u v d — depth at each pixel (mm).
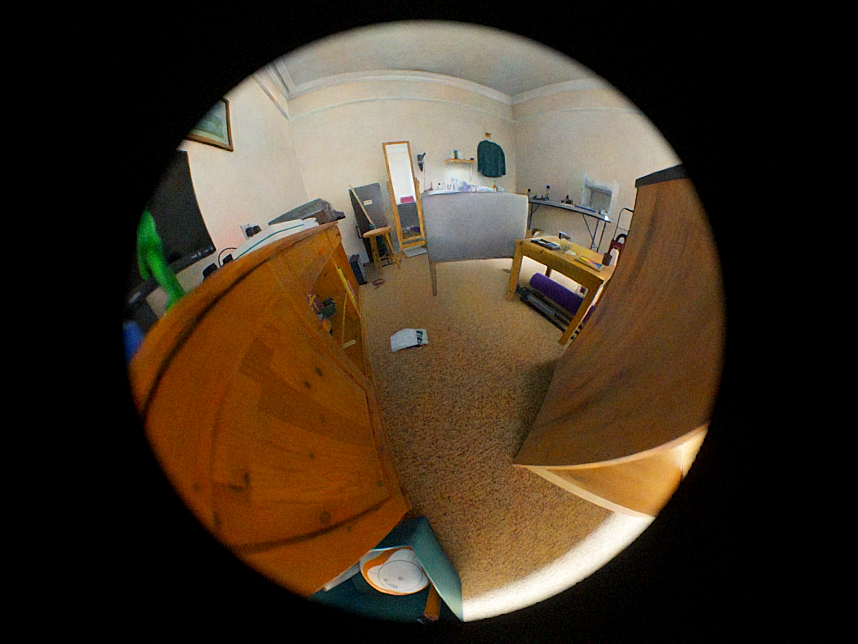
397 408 614
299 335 252
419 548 130
